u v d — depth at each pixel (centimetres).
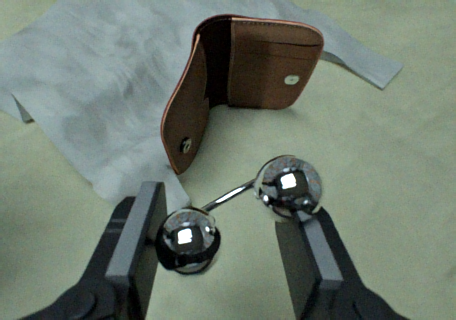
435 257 23.9
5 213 24.9
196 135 24.5
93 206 25.2
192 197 25.6
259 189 7.2
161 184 8.8
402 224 24.9
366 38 33.5
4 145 27.5
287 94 26.6
